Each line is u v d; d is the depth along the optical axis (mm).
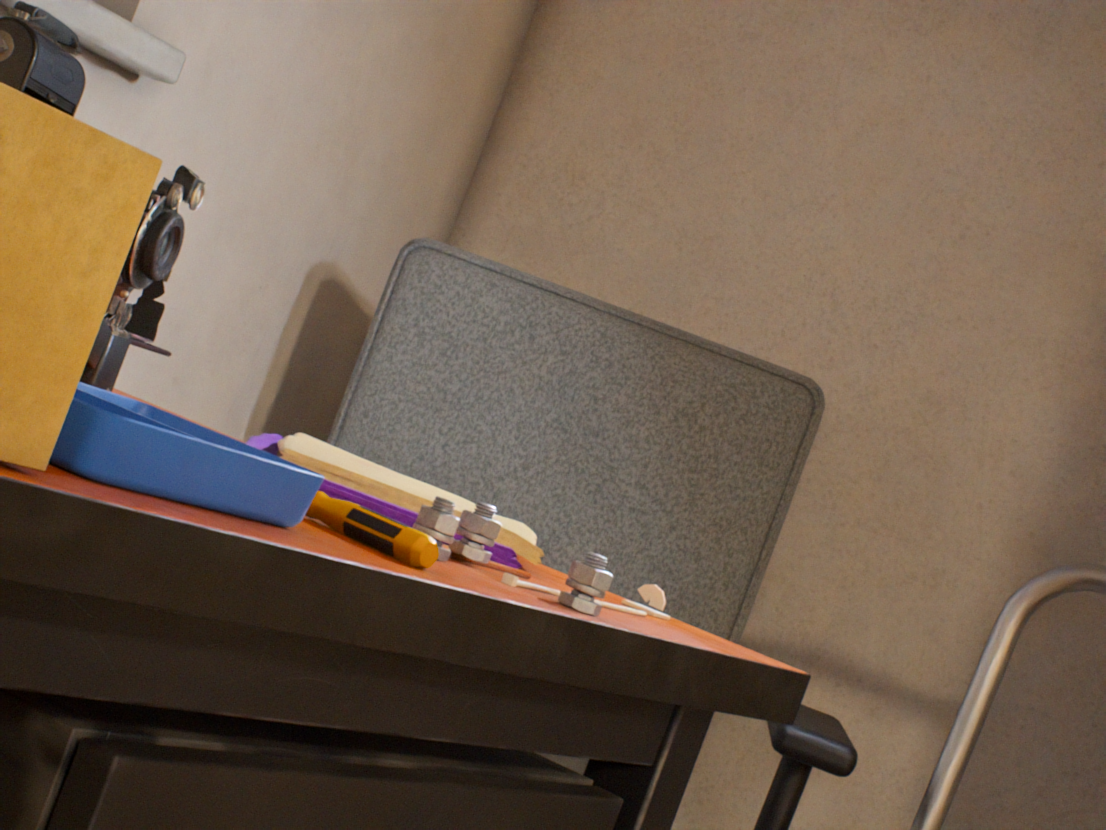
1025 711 1793
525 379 1849
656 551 1826
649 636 884
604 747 956
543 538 1839
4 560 551
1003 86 1926
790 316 1983
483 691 849
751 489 1824
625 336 1846
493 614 771
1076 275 1854
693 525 1825
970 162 1926
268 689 725
